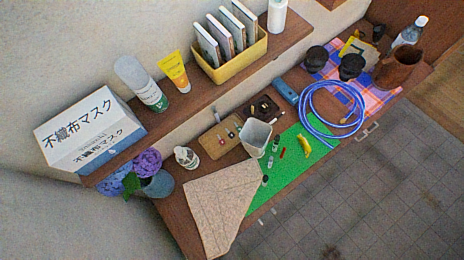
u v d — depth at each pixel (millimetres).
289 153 948
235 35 534
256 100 1037
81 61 445
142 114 575
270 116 1001
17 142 488
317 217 1743
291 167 927
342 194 1789
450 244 1623
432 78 2088
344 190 1799
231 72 574
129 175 669
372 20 1156
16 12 333
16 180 521
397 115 1986
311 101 1013
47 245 479
